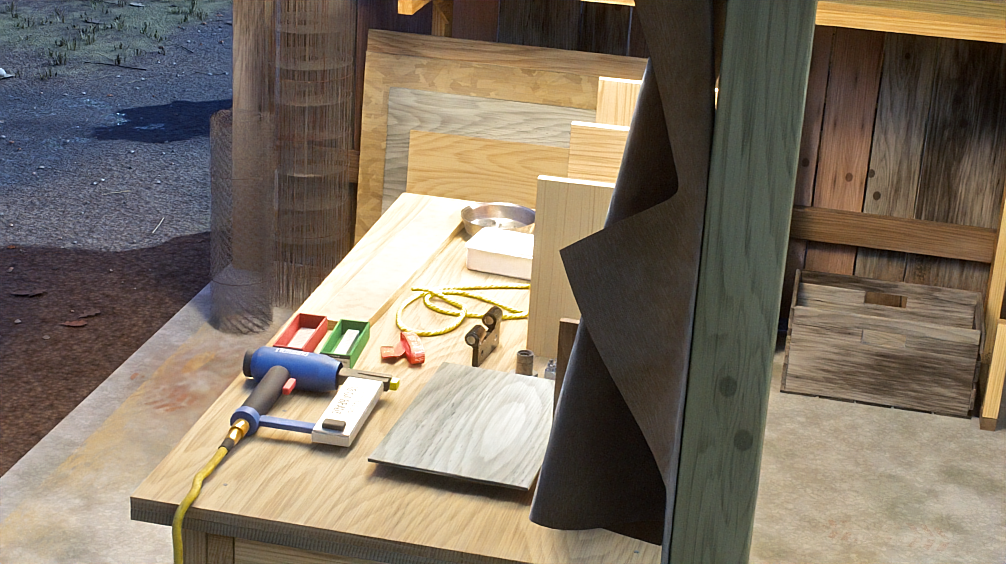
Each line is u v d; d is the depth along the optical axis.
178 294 5.075
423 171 4.899
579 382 2.001
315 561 2.341
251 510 2.294
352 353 2.714
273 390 2.555
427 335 2.861
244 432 2.458
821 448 4.345
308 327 2.855
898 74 4.723
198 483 2.314
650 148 1.900
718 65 1.920
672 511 1.986
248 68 5.038
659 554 2.244
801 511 4.034
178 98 6.986
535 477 2.378
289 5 4.688
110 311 4.927
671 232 1.835
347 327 2.838
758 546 3.872
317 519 2.281
